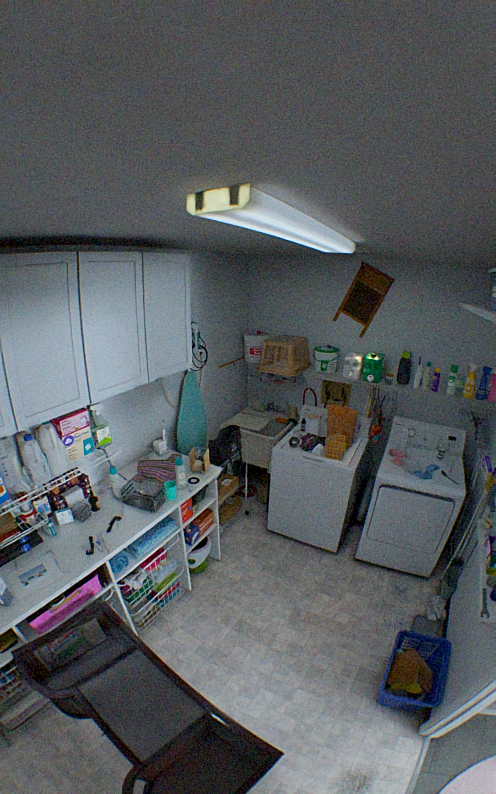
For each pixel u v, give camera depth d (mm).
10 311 1100
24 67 174
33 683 787
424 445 2475
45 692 765
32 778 602
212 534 2460
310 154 503
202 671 1548
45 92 232
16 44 136
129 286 1626
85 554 1403
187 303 2044
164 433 2422
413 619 1782
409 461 2218
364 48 187
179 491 1981
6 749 713
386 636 1709
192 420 2702
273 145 473
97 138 393
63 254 1248
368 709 1207
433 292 2375
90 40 166
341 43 186
